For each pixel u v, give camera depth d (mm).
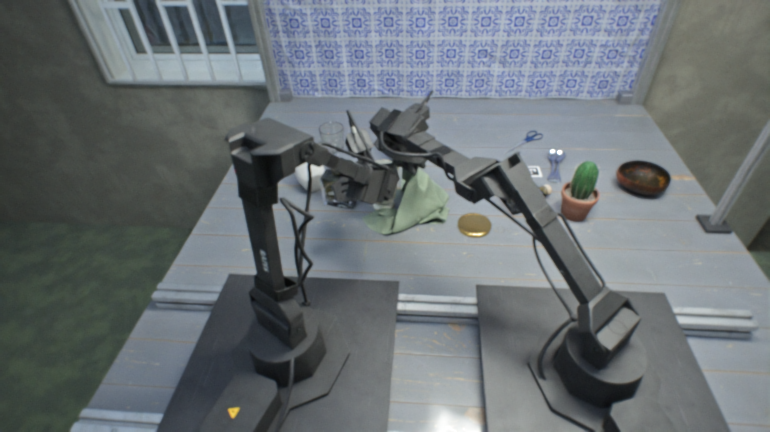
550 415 722
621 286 971
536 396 746
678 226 1104
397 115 902
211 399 762
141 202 2332
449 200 1211
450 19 1477
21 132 2096
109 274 2194
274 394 709
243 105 1885
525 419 718
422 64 1581
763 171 1860
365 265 1043
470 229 1108
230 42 1671
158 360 874
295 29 1537
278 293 669
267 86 1645
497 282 991
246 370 742
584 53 1511
